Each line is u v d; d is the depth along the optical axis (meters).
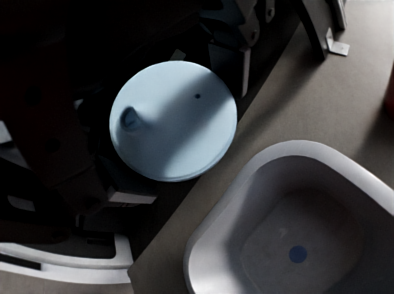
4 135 0.203
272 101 0.310
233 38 0.057
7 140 0.208
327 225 0.160
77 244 0.605
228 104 0.081
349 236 0.123
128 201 0.058
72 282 0.378
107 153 0.557
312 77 0.241
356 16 0.135
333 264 0.123
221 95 0.082
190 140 0.077
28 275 0.235
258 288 0.195
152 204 0.595
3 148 0.207
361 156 0.147
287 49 0.300
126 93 0.083
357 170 0.087
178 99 0.082
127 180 0.062
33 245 0.389
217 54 0.071
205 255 0.223
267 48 0.354
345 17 0.148
